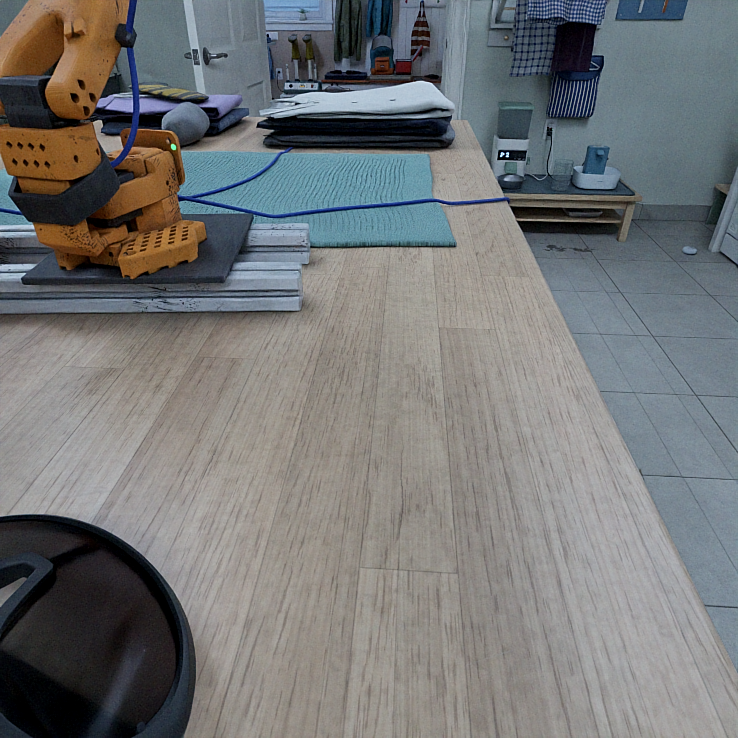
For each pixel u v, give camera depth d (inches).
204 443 11.77
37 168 13.22
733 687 7.55
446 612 8.48
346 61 245.36
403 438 11.92
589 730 7.09
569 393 13.33
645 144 125.23
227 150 36.26
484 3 112.82
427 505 10.31
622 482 10.82
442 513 10.15
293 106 38.85
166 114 36.27
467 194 27.69
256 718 7.21
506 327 16.09
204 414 12.62
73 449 11.61
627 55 116.02
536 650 7.98
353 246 21.48
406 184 28.56
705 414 69.62
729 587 48.77
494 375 13.98
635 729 7.10
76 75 12.48
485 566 9.18
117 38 13.41
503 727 7.12
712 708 7.32
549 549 9.47
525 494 10.55
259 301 16.65
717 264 110.75
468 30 115.60
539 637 8.14
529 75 112.09
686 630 8.24
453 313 16.83
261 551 9.43
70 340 15.43
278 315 16.71
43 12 13.30
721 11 110.72
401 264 20.07
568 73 117.91
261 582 8.92
